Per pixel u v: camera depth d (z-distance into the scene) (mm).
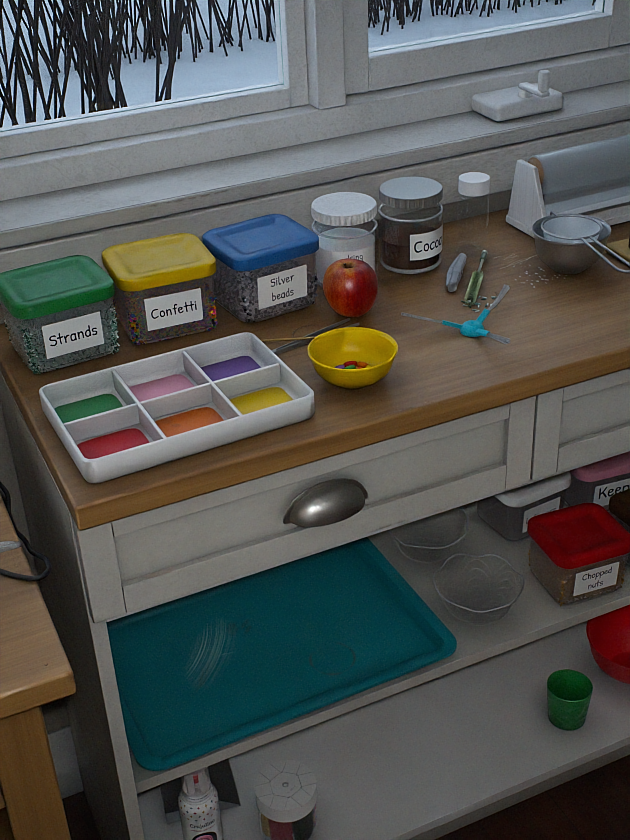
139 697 1505
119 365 1273
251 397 1252
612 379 1370
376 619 1613
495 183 1673
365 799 1707
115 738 1323
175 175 1549
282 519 1261
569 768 1759
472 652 1554
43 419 1239
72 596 1309
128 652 1578
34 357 1307
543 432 1362
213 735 1444
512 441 1347
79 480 1137
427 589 1668
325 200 1464
